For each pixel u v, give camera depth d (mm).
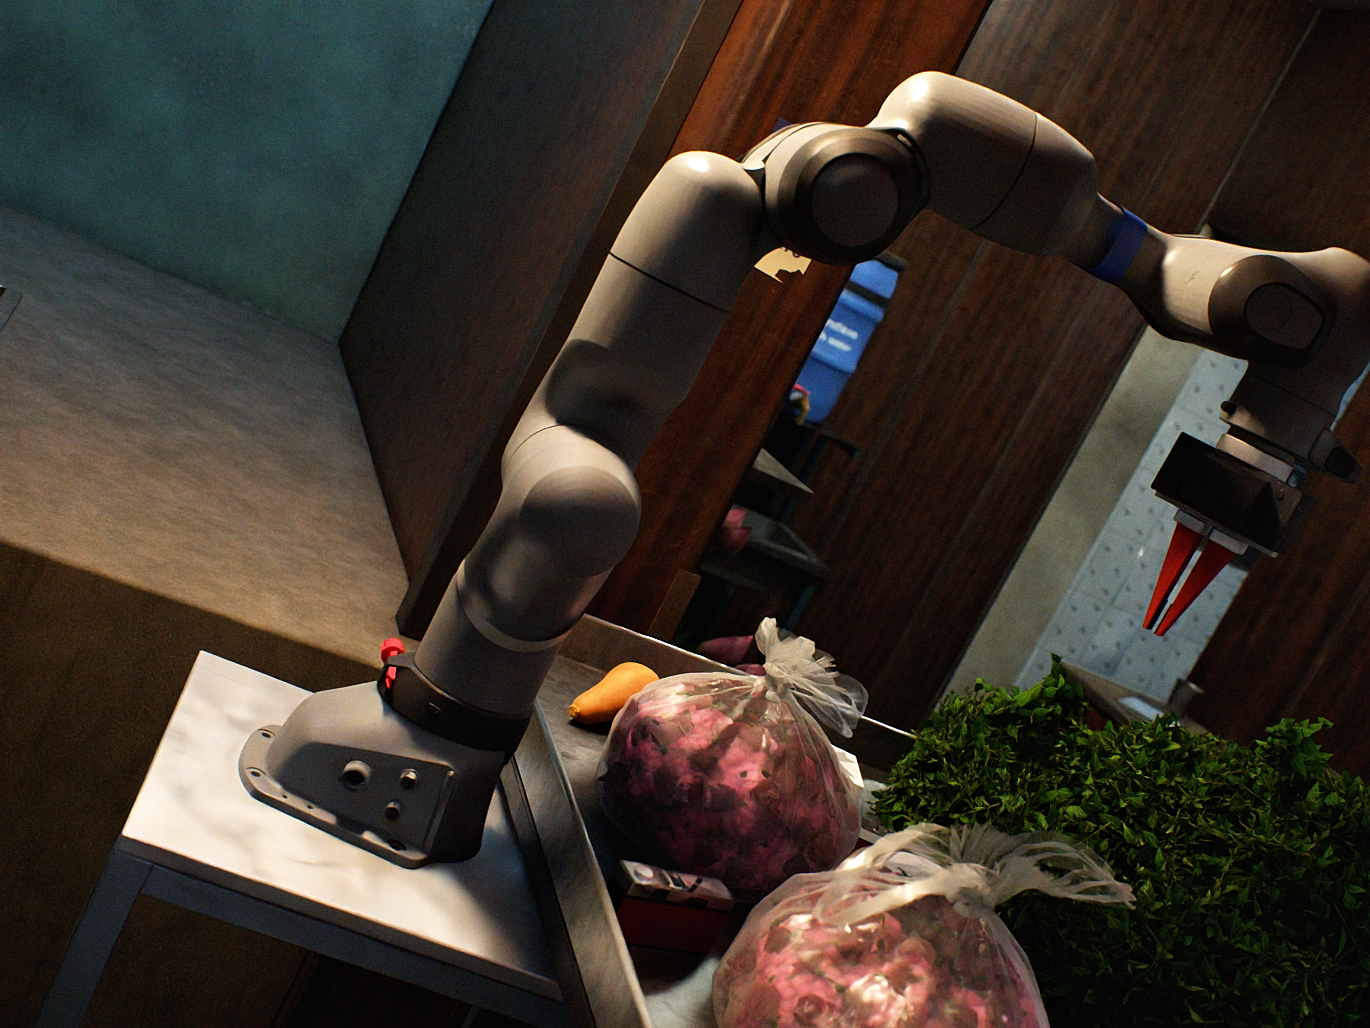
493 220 2577
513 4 3175
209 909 1149
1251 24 4494
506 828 1428
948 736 1721
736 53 1760
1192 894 1475
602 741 1597
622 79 2170
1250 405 1357
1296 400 1338
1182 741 1742
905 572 4781
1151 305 1415
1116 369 4754
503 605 1252
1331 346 1327
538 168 2426
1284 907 1481
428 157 3411
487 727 1285
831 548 4678
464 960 1193
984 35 4274
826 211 1160
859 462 4608
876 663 4863
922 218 4404
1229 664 3900
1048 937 1444
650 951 1240
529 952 1235
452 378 2415
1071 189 1243
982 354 4604
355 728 1278
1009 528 4836
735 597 4641
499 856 1368
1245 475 1355
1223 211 4593
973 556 4833
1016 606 4918
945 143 1217
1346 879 1505
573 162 2242
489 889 1302
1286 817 1633
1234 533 1384
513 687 1286
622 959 1098
